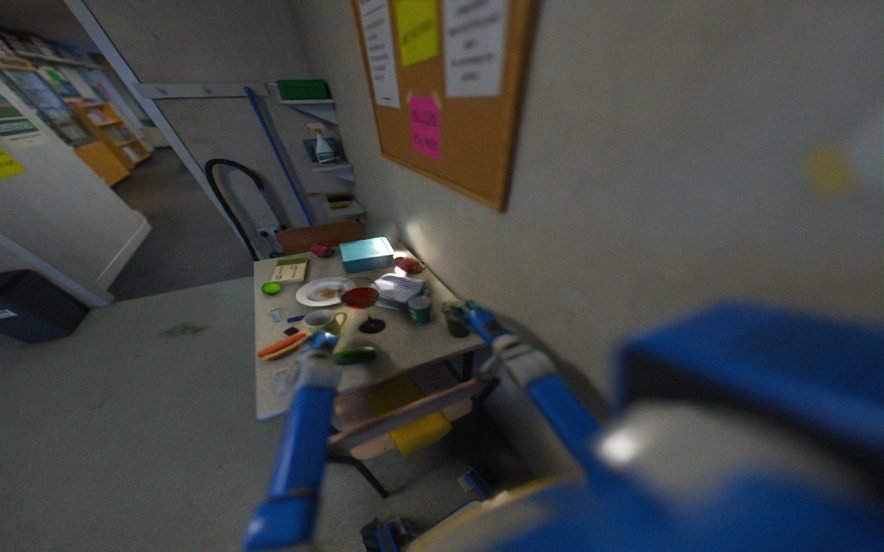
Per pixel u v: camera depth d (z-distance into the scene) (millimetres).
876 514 94
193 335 1777
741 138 244
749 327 176
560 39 342
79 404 1390
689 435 145
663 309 368
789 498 101
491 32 407
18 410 1368
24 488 1094
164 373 1537
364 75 933
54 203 2122
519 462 1143
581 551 106
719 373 148
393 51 675
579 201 412
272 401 670
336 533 968
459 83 513
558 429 438
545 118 405
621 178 346
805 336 159
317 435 440
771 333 166
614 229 382
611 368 495
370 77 861
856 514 93
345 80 1130
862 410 112
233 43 1413
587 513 149
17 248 1633
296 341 800
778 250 253
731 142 250
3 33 3980
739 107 238
